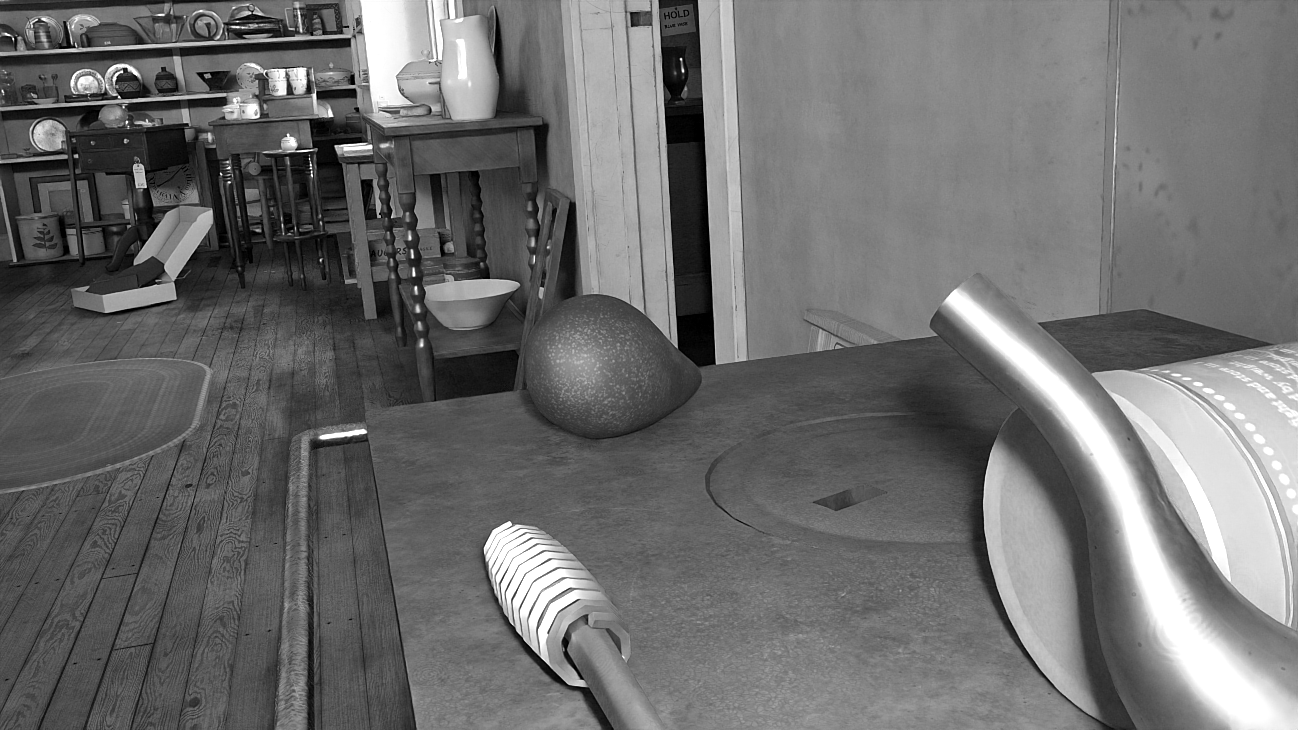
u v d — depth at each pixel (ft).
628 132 8.236
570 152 8.899
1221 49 2.426
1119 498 0.762
